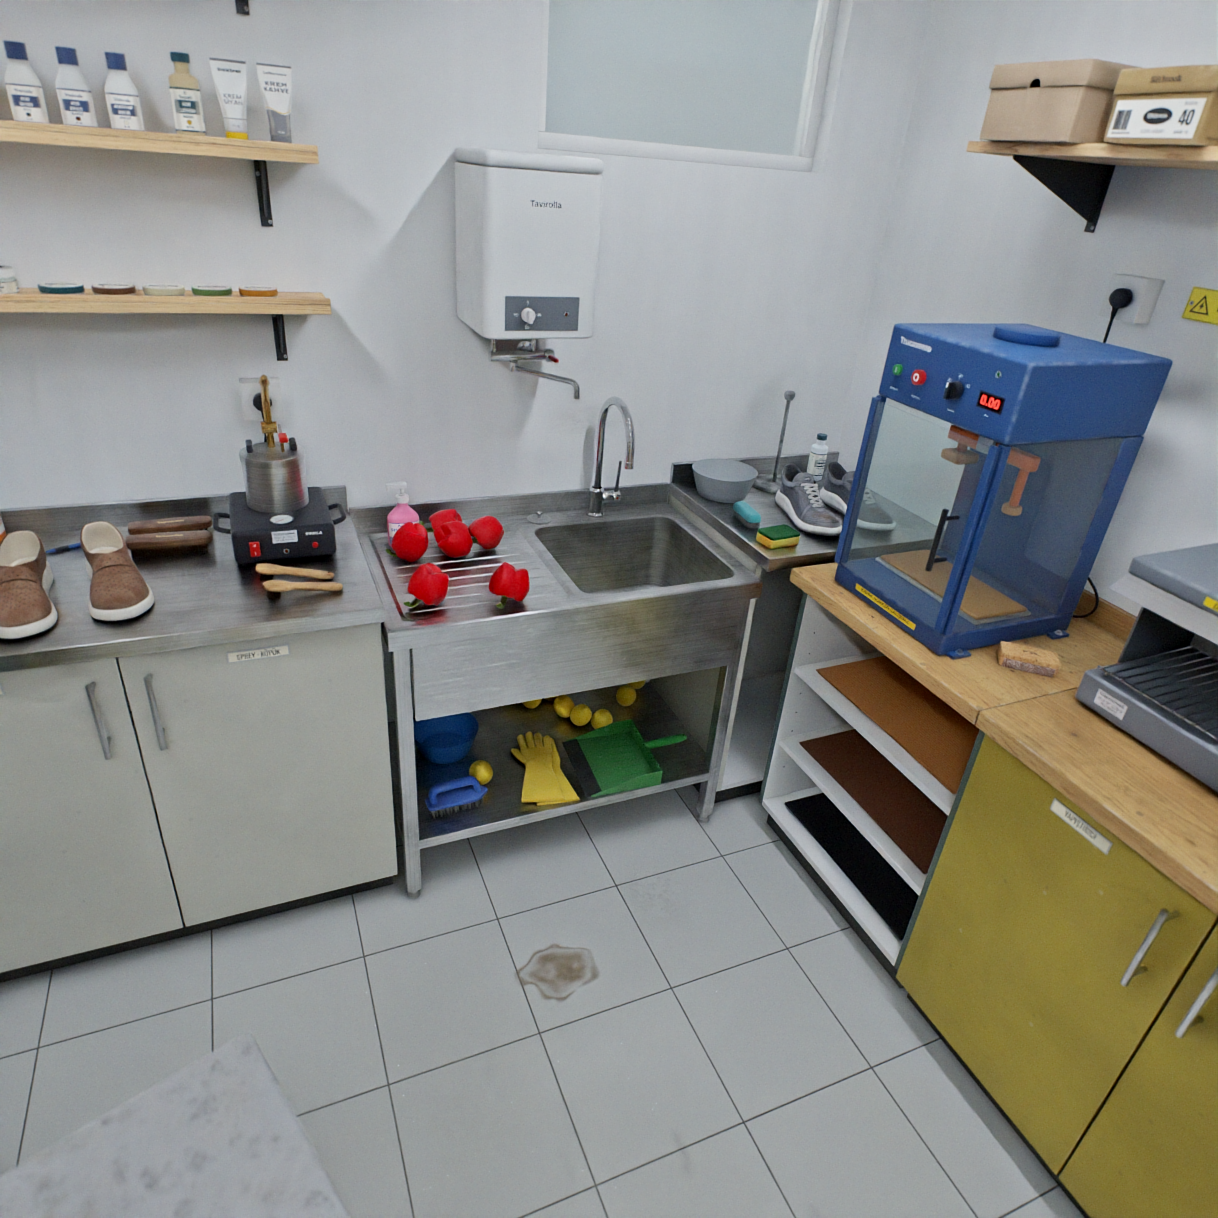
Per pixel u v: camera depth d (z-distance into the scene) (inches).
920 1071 71.29
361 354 76.51
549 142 76.12
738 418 96.31
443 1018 72.26
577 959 78.55
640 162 78.27
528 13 68.99
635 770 91.26
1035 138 59.42
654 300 85.35
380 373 77.99
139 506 74.48
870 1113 67.76
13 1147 60.73
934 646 67.16
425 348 78.53
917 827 78.72
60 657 57.47
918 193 87.13
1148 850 49.74
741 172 82.59
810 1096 68.63
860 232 91.09
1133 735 58.18
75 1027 69.03
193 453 74.83
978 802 63.26
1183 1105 51.03
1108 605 72.58
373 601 66.26
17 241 62.86
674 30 76.62
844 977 79.10
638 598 75.34
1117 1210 56.44
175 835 69.20
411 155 70.51
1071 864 56.27
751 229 85.87
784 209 86.27
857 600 74.75
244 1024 70.39
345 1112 64.68
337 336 74.97
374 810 76.30
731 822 96.65
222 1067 33.95
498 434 85.53
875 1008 76.39
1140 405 62.09
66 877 67.03
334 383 76.78
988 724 59.86
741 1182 62.40
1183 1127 51.22
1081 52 69.18
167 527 71.88
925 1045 73.54
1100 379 59.02
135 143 57.88
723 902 86.04
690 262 84.94
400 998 73.63
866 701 80.10
